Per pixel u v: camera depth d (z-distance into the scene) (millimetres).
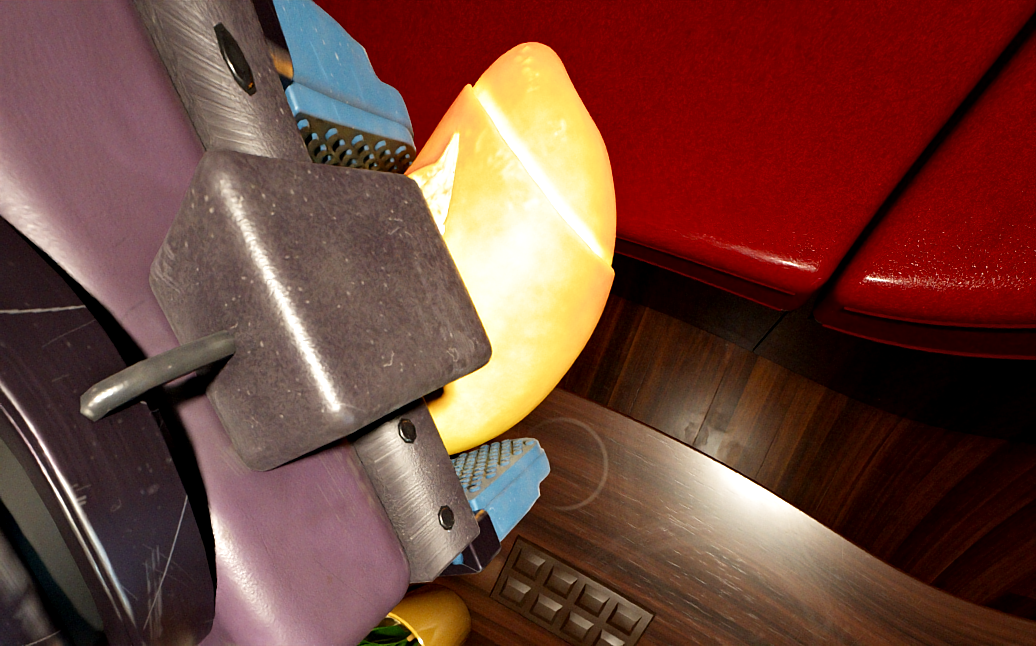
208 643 75
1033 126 376
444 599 430
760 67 411
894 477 929
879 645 296
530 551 403
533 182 82
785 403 990
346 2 539
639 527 359
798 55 402
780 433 1026
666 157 454
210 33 51
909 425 882
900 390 764
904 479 921
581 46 456
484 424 134
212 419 55
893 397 805
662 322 1053
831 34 394
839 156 407
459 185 87
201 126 51
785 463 1049
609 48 447
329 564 71
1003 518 875
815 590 309
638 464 341
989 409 734
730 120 426
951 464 876
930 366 653
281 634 66
